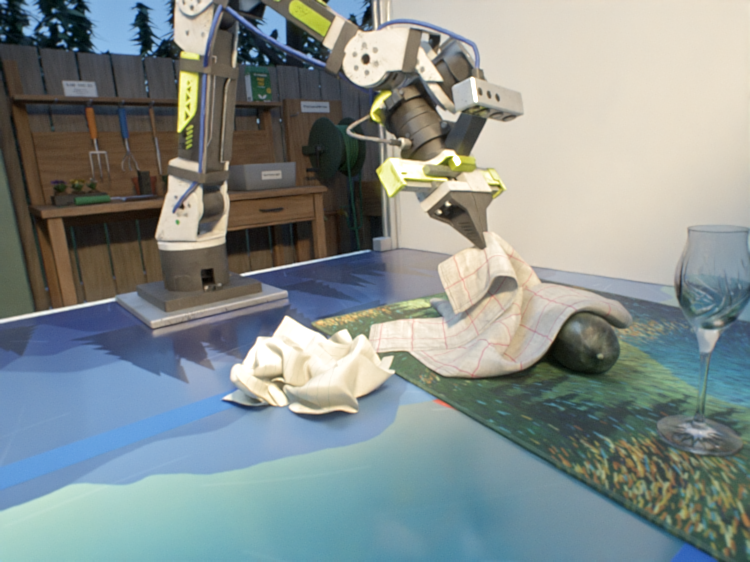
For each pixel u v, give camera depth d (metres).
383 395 0.422
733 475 0.292
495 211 0.906
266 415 0.399
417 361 0.482
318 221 2.672
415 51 0.529
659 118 0.672
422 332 0.548
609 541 0.252
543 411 0.376
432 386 0.427
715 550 0.239
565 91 0.765
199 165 0.667
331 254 3.331
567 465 0.310
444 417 0.380
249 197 2.394
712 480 0.289
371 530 0.268
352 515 0.280
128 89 2.549
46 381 0.490
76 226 2.493
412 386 0.435
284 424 0.383
